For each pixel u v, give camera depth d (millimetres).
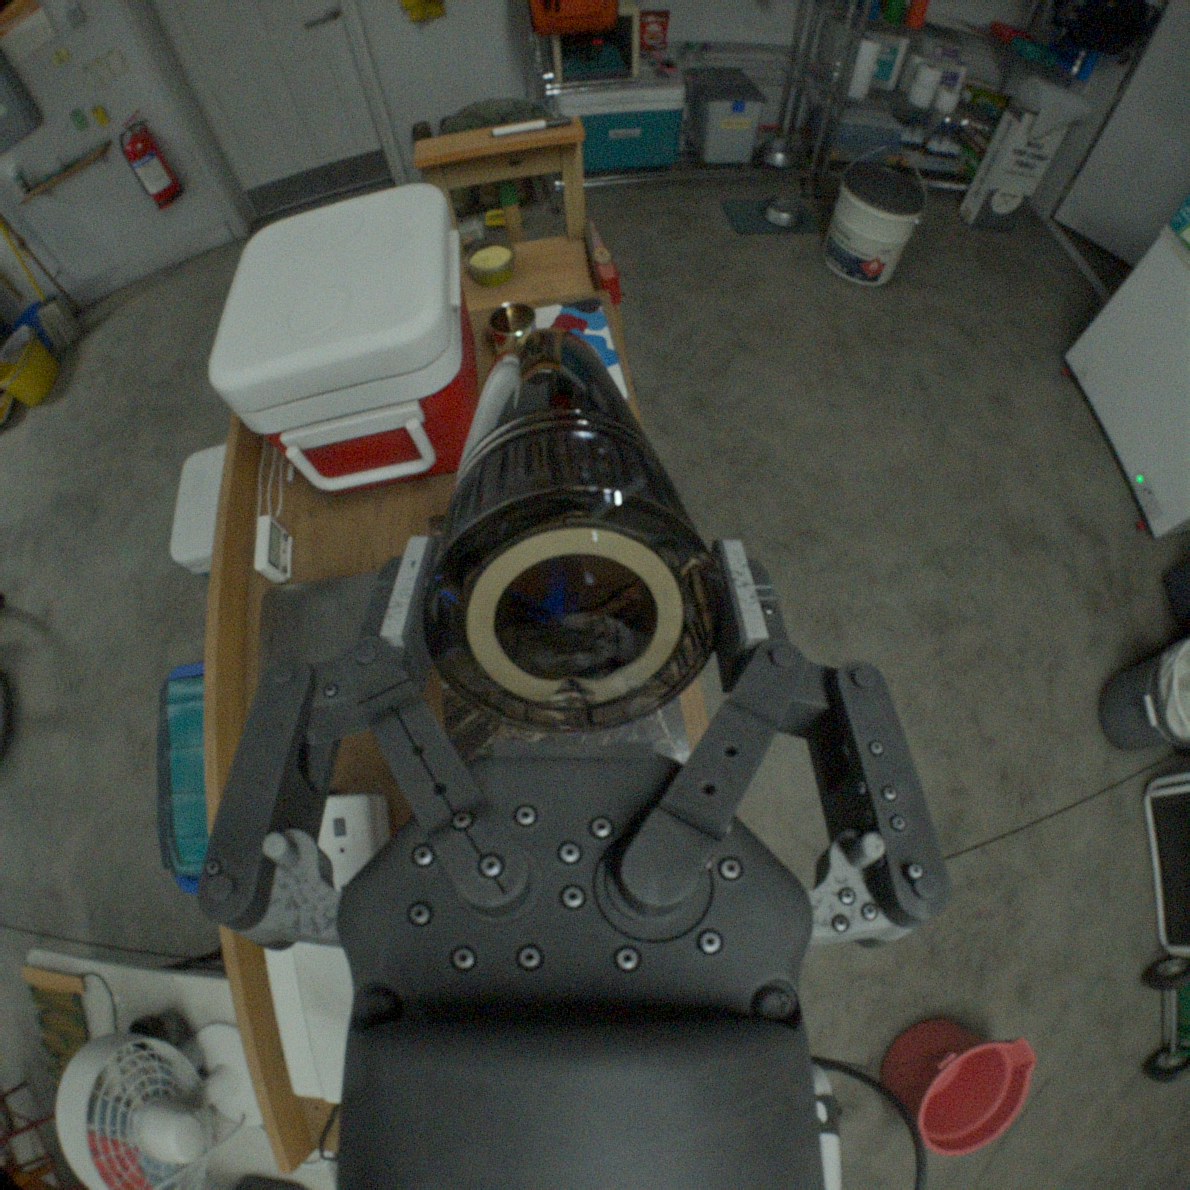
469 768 106
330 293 545
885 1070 1167
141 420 1966
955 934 1320
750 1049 58
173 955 1305
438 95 1975
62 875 1352
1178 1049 1004
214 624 642
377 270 553
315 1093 454
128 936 1304
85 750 1508
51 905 1309
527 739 663
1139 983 1185
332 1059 464
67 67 1130
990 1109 948
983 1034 1203
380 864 91
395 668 120
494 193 2262
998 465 1818
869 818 102
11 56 906
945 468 1811
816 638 1622
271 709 110
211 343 2089
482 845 87
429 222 580
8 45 851
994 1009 1227
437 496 772
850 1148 1109
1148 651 1572
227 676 647
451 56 1808
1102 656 1575
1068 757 1471
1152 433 1571
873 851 95
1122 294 1524
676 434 1854
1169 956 1200
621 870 86
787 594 1667
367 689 115
